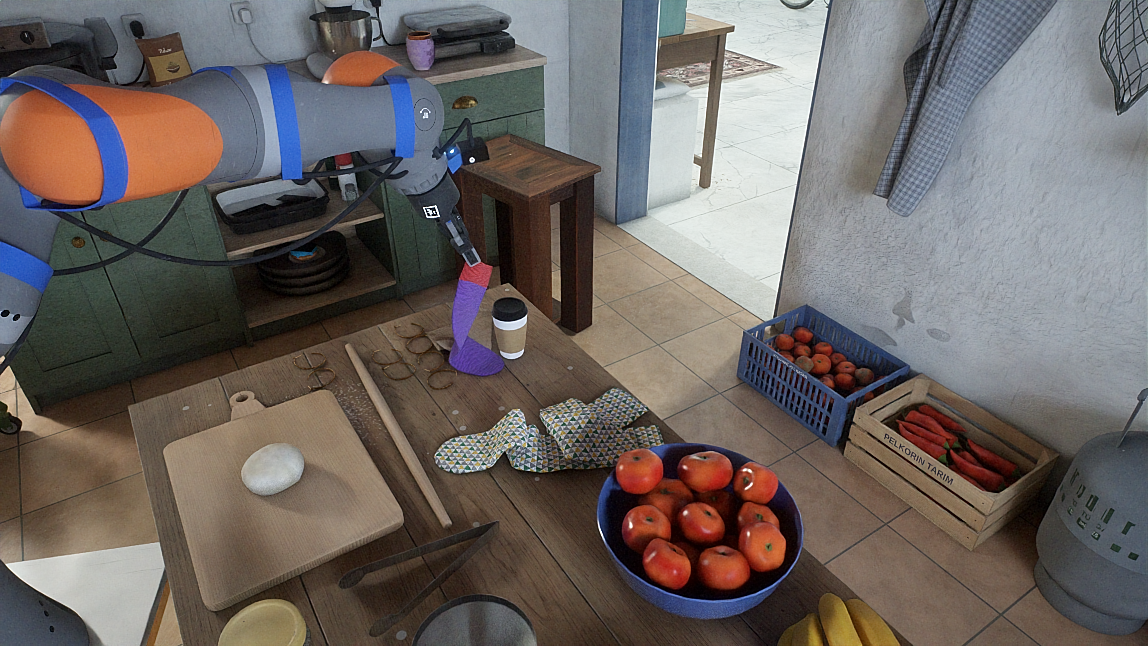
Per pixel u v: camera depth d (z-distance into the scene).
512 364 1.373
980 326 2.078
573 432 1.164
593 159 3.501
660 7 3.163
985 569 1.898
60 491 2.137
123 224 2.279
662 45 3.287
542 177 2.394
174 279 2.440
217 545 1.013
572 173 2.419
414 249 2.874
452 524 1.063
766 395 2.454
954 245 2.070
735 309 2.906
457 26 2.682
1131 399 1.800
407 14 2.918
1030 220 1.873
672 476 1.067
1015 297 1.967
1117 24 1.591
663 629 0.923
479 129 2.782
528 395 1.299
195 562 0.990
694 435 2.315
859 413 2.128
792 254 2.601
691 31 3.329
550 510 1.083
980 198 1.965
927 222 2.118
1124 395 1.811
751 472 0.972
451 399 1.291
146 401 1.292
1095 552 1.633
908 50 2.008
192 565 1.007
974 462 2.056
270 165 0.914
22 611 0.894
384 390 1.313
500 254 2.905
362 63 1.016
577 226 2.524
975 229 2.004
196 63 2.603
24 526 2.032
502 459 1.170
